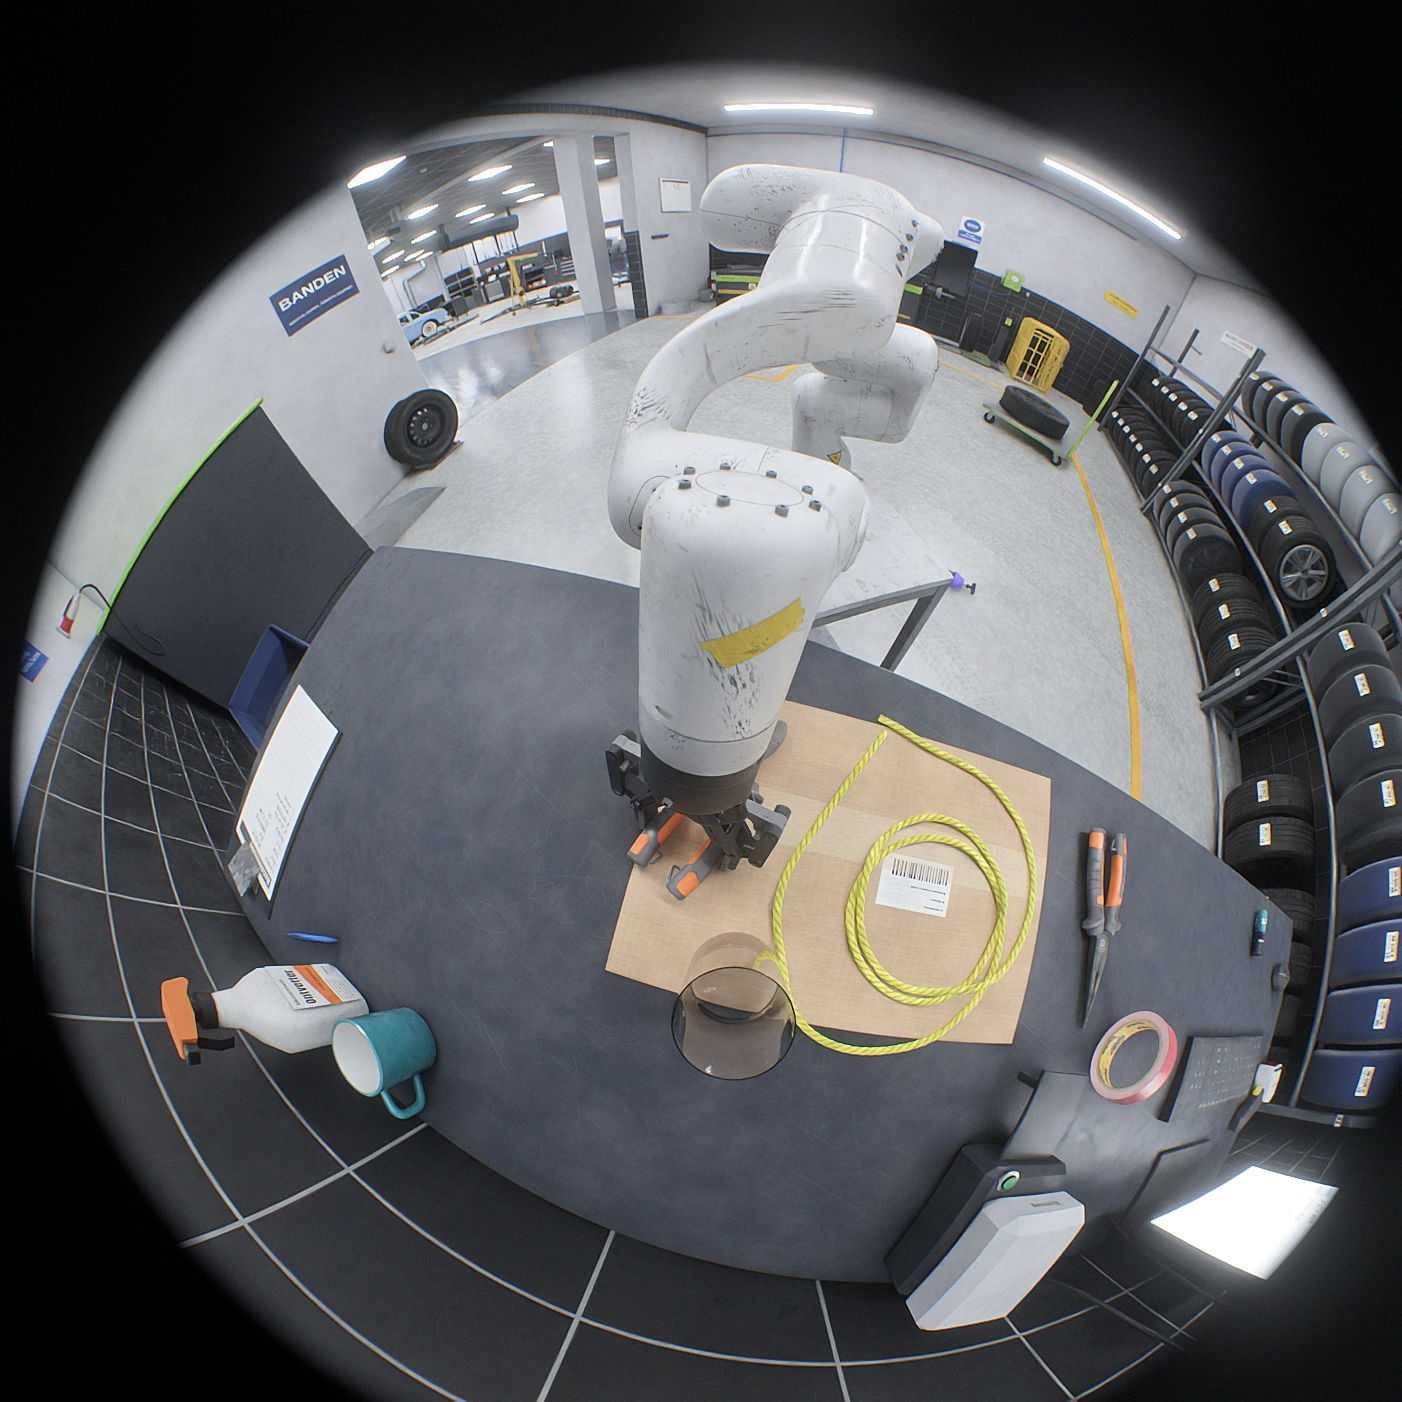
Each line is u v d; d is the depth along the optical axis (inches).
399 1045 10.30
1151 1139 9.64
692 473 4.96
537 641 17.35
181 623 19.83
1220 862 14.21
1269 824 31.59
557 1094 12.22
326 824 14.89
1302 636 23.36
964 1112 11.86
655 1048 12.92
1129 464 82.72
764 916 14.10
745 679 6.29
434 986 13.16
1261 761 46.36
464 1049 12.49
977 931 13.82
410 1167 8.19
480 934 13.87
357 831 14.85
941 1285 5.92
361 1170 6.28
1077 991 13.02
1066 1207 6.25
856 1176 11.23
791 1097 12.39
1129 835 14.88
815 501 4.78
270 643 36.05
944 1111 11.94
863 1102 12.25
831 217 2.77
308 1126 6.12
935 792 15.30
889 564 25.63
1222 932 12.97
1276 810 31.05
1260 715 47.39
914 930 13.91
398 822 15.01
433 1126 11.18
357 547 51.87
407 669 17.17
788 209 2.94
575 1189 10.87
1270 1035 9.50
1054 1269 6.91
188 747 19.33
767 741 8.60
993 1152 10.17
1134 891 14.11
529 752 15.88
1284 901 24.60
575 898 14.37
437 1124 11.25
